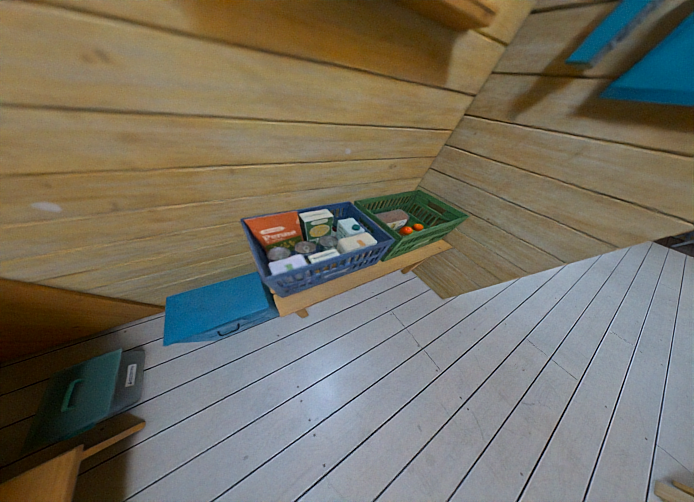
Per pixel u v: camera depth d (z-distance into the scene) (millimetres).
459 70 442
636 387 817
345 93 377
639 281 1407
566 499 551
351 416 633
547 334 966
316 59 312
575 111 400
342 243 492
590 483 582
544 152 465
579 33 357
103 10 200
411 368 768
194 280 740
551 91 415
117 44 221
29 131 249
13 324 509
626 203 396
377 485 529
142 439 541
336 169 549
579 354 903
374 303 983
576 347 929
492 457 599
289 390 667
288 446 566
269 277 362
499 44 431
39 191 306
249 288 692
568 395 761
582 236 472
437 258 949
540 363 847
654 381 847
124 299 652
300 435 585
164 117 294
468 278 837
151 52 236
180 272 656
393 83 402
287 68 306
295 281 448
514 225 590
